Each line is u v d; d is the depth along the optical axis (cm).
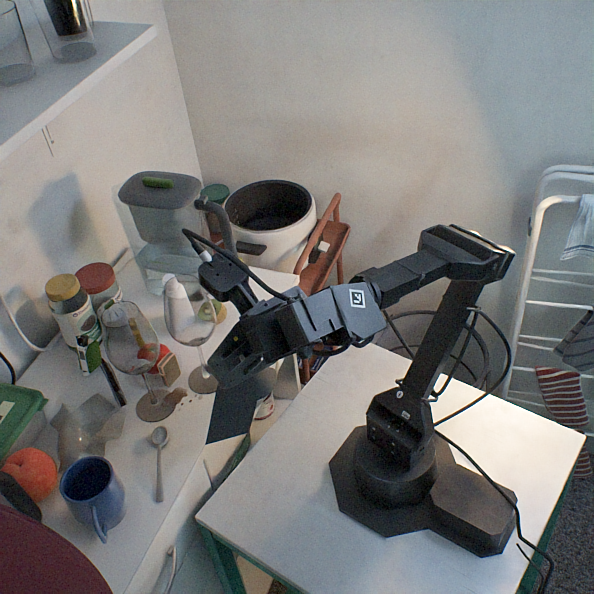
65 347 127.7
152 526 98.8
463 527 98.7
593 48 123.1
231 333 77.3
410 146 150.4
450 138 145.6
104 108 135.2
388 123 148.4
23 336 120.6
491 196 151.8
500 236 158.3
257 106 157.4
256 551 102.1
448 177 152.4
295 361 155.5
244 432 104.7
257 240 145.6
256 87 154.0
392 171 156.5
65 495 93.0
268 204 162.9
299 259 142.3
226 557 115.9
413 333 191.2
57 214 127.6
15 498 87.3
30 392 111.0
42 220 124.1
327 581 97.8
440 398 120.3
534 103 133.9
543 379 156.1
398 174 156.5
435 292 177.6
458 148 146.5
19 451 101.9
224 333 126.9
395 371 125.8
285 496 108.5
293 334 69.0
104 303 125.8
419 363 97.8
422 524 102.1
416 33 132.6
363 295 73.3
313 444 115.4
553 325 171.1
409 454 98.0
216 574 126.8
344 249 178.5
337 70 144.0
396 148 152.0
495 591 94.8
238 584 124.2
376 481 101.3
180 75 159.1
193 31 149.8
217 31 147.7
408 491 101.5
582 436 112.1
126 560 95.3
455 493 100.6
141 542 97.1
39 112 88.7
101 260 143.4
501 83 133.5
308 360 175.4
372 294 74.2
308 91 149.9
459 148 146.4
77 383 120.7
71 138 127.5
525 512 103.1
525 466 108.9
